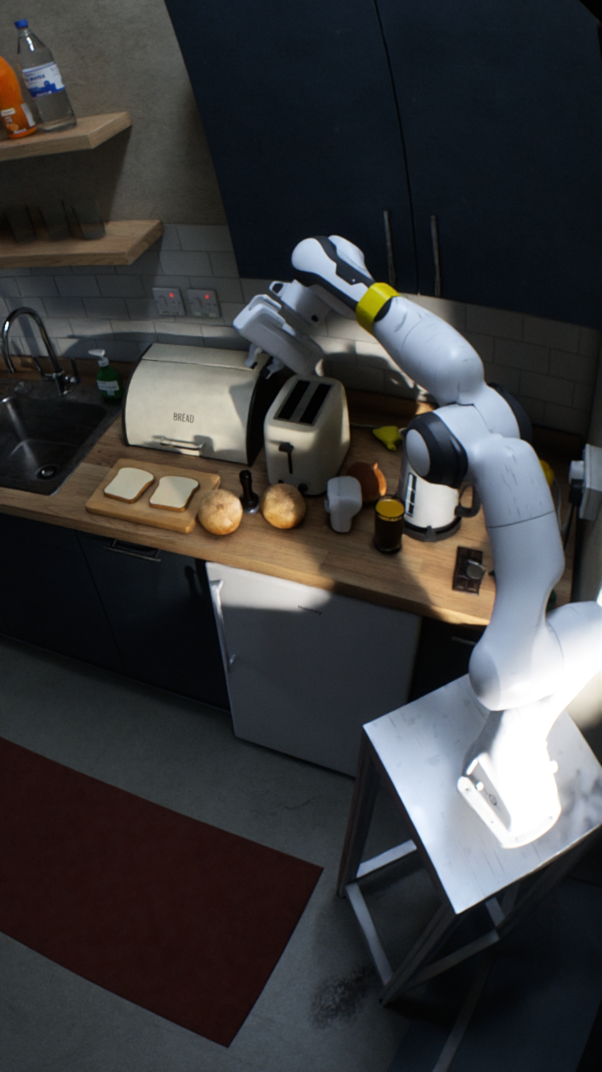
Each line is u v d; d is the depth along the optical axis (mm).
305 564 1519
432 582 1359
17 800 2420
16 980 1983
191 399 1820
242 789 2162
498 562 807
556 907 1470
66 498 1944
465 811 1006
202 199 1611
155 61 1359
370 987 1589
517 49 664
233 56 1005
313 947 1738
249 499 1659
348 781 2036
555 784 953
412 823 1041
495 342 1374
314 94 978
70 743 2510
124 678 2616
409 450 897
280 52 947
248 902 1903
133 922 1990
